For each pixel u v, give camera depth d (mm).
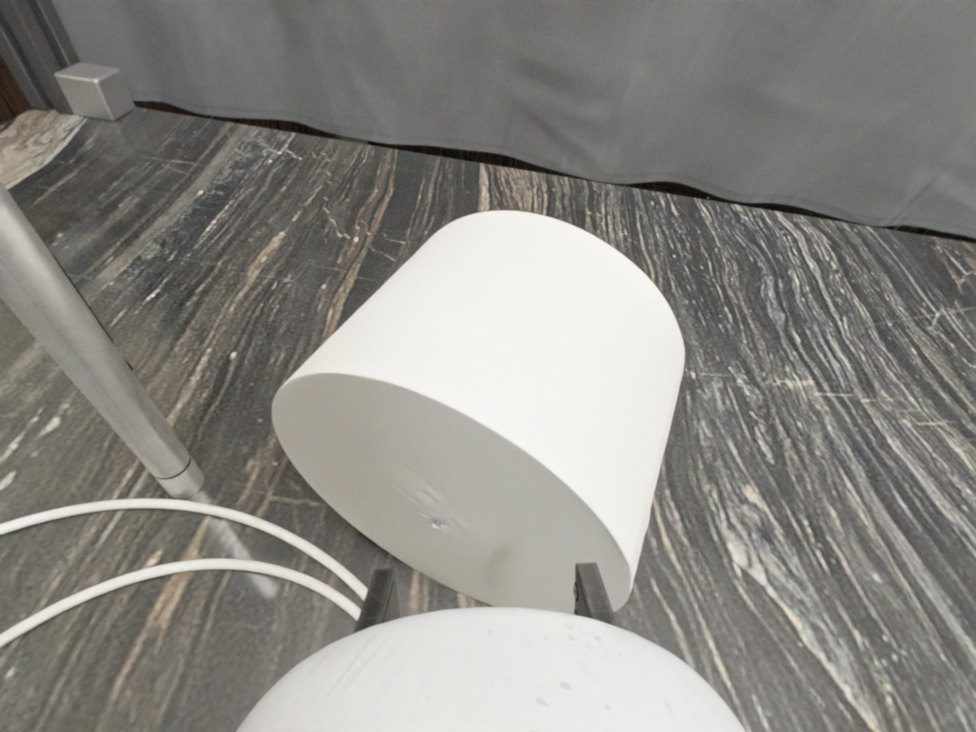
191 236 356
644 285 172
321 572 210
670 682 58
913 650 215
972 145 433
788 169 468
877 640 216
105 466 231
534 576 162
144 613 192
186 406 258
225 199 393
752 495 260
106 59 463
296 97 482
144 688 176
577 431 125
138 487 226
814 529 250
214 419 255
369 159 464
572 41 409
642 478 141
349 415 141
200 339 291
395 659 58
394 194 426
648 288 173
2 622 185
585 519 123
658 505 249
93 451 235
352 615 197
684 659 202
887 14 374
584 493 118
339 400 137
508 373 126
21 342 275
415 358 125
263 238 363
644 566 227
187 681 179
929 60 388
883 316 384
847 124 435
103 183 389
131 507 217
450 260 161
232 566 204
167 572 200
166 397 261
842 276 417
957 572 243
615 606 151
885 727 194
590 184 480
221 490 229
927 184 458
